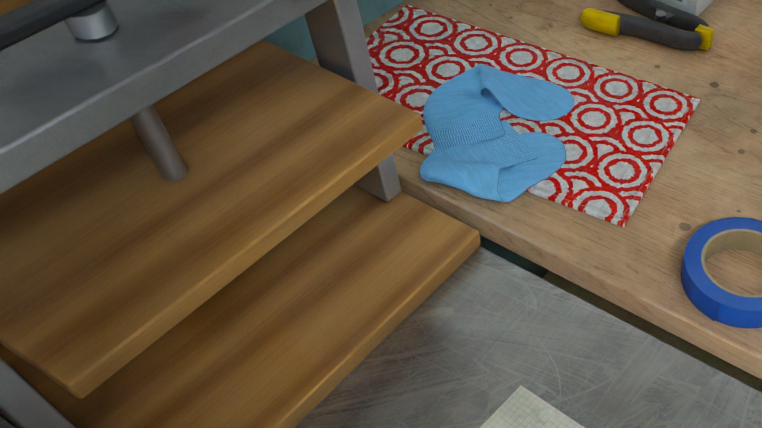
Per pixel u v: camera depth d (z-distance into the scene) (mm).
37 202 480
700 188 758
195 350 581
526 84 828
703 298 649
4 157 362
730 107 840
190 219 481
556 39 894
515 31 898
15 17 381
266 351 585
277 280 626
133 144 518
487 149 758
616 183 748
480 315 644
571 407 597
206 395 558
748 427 597
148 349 578
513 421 585
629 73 864
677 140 800
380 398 590
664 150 782
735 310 638
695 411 603
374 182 675
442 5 920
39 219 472
